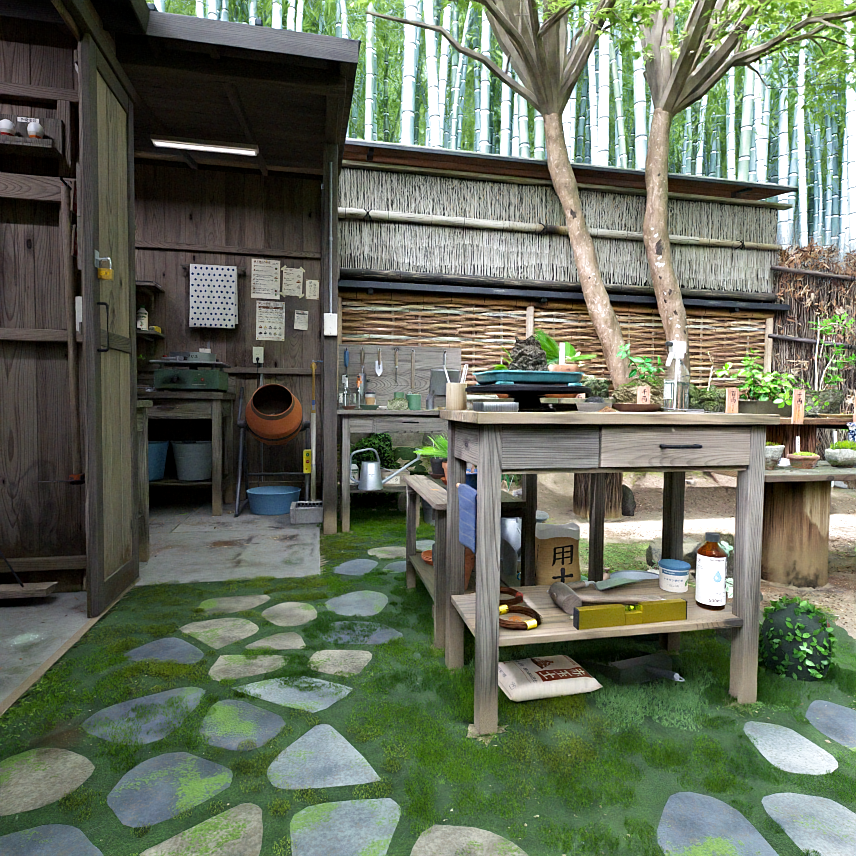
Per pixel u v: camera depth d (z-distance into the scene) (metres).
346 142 4.348
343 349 3.551
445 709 1.360
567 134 6.945
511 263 4.885
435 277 4.680
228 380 4.122
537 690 1.387
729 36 4.434
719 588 1.443
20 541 2.127
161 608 2.004
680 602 1.381
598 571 1.785
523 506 1.691
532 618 1.386
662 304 4.834
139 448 2.557
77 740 1.220
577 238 4.575
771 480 2.092
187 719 1.305
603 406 1.551
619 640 1.762
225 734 1.246
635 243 5.147
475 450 1.324
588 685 1.424
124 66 2.188
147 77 2.596
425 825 0.984
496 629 1.254
